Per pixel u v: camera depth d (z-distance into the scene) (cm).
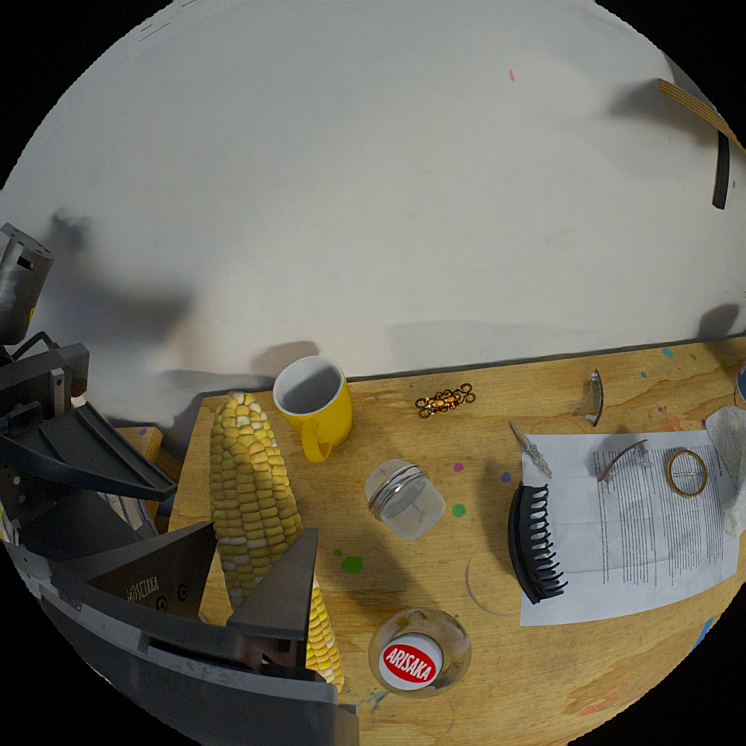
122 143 27.2
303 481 46.1
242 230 37.4
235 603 13.9
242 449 15.8
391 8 20.3
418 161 32.1
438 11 20.3
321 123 29.0
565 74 23.7
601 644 26.6
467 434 46.8
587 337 50.7
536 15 19.1
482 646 30.0
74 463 12.0
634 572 30.8
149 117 25.8
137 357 53.3
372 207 36.0
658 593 28.0
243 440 16.0
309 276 42.7
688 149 26.2
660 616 25.9
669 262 39.1
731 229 32.7
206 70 23.3
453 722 24.4
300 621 7.2
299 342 51.4
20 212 28.8
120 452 14.2
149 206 33.7
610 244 38.1
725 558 26.2
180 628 6.0
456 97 27.0
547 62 23.1
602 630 27.7
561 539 35.7
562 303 45.7
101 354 52.5
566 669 25.9
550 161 31.2
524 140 29.7
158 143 28.3
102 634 5.4
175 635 5.8
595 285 43.1
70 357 19.1
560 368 50.7
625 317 47.3
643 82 21.7
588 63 22.1
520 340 51.3
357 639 32.5
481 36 22.0
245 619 7.0
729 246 35.0
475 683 27.3
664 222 34.6
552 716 21.9
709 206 31.2
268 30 21.2
